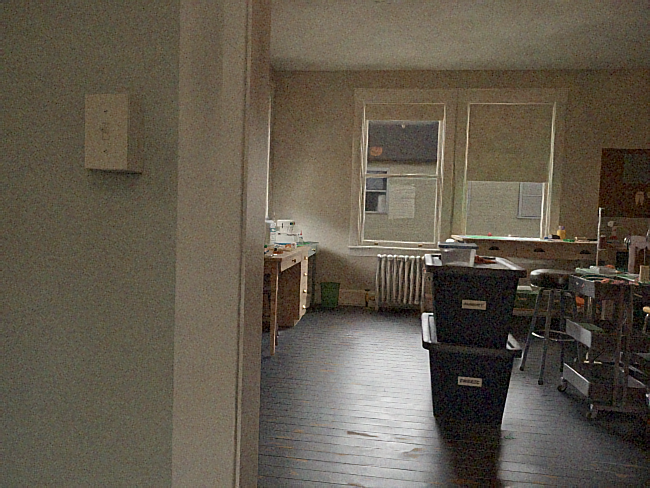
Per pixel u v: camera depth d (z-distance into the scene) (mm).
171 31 754
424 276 5432
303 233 5832
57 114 787
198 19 729
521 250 4732
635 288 2581
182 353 759
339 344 4005
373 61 5298
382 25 4290
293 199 5829
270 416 2543
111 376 797
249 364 807
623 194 5319
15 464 830
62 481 819
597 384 2629
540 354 3919
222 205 738
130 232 780
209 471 763
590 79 5307
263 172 845
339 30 4442
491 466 2108
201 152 738
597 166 5341
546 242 4648
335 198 5758
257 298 841
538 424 2563
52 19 780
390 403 2779
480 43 4643
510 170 5467
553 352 3993
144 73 764
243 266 757
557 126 5361
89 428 807
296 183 5814
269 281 4582
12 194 806
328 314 5190
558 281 3140
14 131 799
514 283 2457
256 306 836
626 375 2594
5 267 814
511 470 2080
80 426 810
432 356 2562
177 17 752
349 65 5469
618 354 2594
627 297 2589
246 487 821
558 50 4757
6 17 791
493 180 5494
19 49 791
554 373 3439
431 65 5365
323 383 3069
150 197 772
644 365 3714
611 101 5289
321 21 4249
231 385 750
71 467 816
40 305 809
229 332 747
